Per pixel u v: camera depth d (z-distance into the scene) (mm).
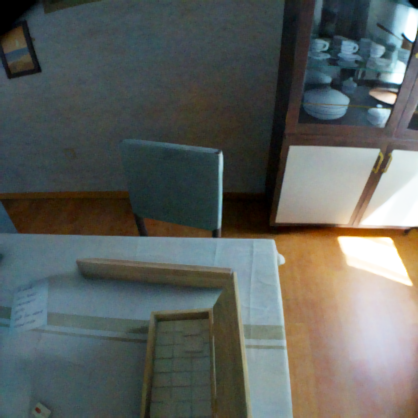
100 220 1934
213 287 657
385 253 1654
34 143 1756
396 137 1163
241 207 1991
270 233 1801
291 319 1376
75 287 667
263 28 1215
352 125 1144
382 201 1461
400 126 1121
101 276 680
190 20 1203
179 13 1179
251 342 564
